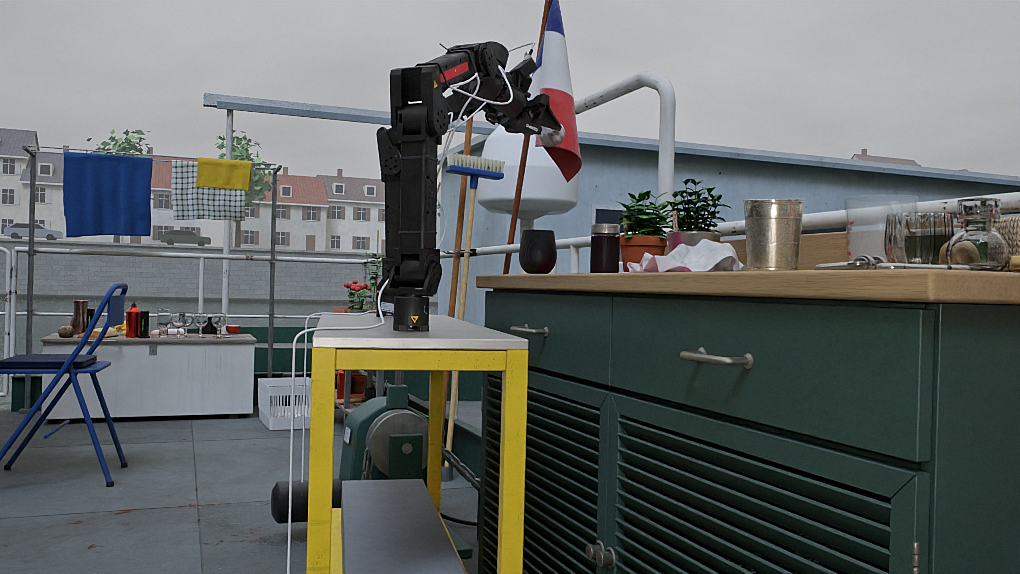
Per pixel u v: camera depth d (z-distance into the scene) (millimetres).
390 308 2021
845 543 861
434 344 1257
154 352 4758
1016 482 816
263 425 4735
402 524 1730
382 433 2508
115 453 3879
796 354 928
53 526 2727
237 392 4928
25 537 2605
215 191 5283
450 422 3515
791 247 1029
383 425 2508
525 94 1744
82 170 5000
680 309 1145
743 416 1012
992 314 801
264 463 3750
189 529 2733
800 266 1617
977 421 795
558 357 1509
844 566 864
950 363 782
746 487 1016
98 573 2306
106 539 2606
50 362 3216
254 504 3059
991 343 801
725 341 1049
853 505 855
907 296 769
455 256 3659
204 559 2444
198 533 2692
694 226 1724
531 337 1627
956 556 788
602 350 1353
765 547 972
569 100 2862
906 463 833
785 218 1021
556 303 1523
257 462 3767
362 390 4840
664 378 1179
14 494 3110
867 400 831
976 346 793
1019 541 818
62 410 4595
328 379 1226
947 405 781
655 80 3757
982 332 796
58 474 3441
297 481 2616
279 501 2545
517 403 1285
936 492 778
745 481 1006
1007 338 808
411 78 1459
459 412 5429
